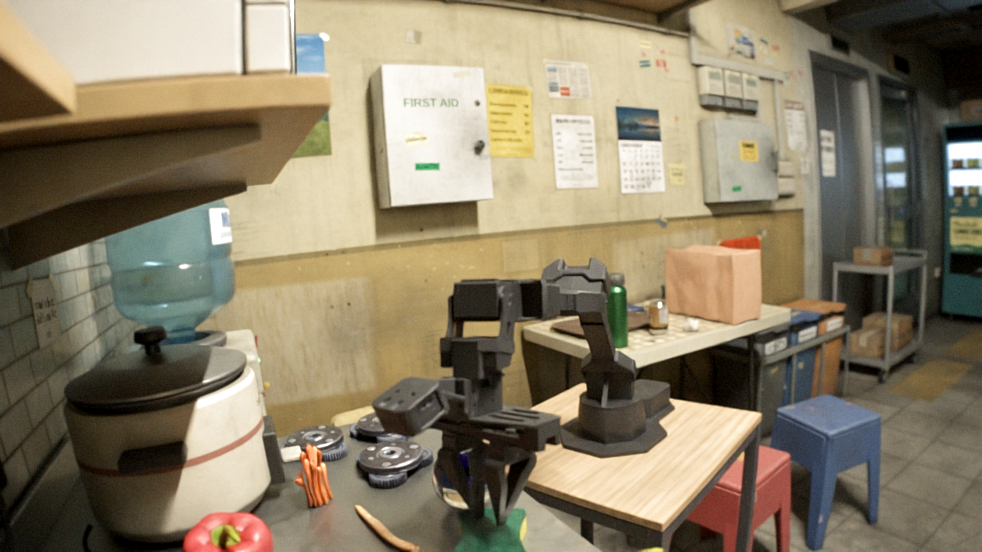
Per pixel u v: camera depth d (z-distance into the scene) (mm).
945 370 2879
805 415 1656
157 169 291
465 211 1945
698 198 2494
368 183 1771
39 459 548
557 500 842
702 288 1908
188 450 489
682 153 2422
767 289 2821
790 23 2796
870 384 2879
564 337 1850
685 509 768
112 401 456
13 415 499
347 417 1562
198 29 293
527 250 2078
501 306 472
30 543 441
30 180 254
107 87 238
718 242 2584
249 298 1624
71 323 777
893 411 2457
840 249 3294
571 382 2070
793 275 2938
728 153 2411
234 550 409
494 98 1953
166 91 253
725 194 2420
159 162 291
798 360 2511
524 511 525
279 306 1671
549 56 2047
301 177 1666
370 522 546
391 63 1763
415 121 1671
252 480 558
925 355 3221
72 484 614
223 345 1052
